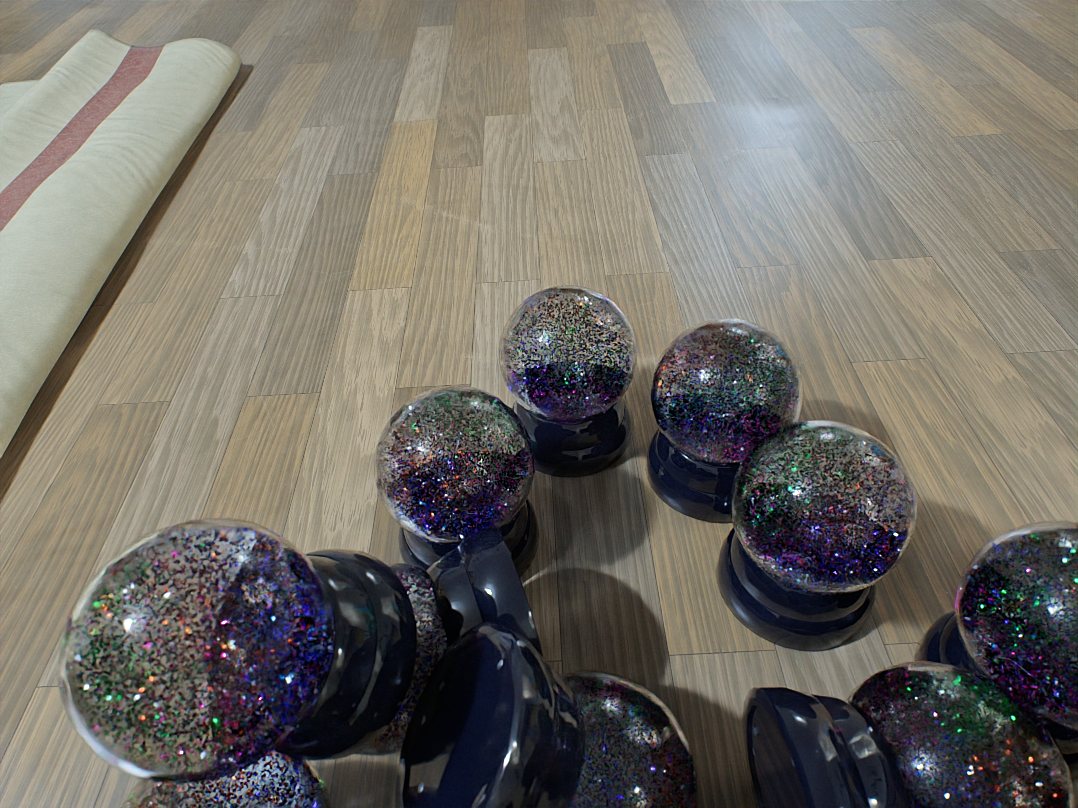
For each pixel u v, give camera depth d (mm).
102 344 689
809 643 432
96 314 724
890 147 888
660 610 462
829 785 297
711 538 499
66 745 421
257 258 783
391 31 1294
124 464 577
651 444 536
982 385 590
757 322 662
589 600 470
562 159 910
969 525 496
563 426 521
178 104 1015
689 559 488
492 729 295
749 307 679
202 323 705
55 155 894
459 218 821
